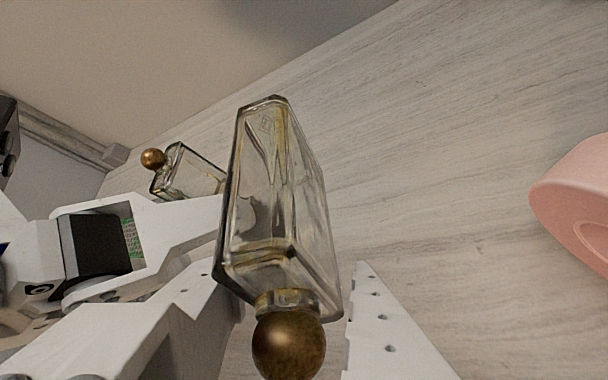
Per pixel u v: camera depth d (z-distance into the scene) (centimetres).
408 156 20.2
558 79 17.2
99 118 44.5
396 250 17.7
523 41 19.5
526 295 13.4
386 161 21.0
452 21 23.9
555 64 17.7
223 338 8.3
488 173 16.8
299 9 30.1
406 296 16.2
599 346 11.5
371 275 8.5
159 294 7.6
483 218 15.9
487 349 13.3
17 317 11.9
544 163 15.5
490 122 18.2
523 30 19.9
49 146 45.8
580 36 17.6
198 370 6.3
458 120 19.4
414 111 21.7
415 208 18.2
